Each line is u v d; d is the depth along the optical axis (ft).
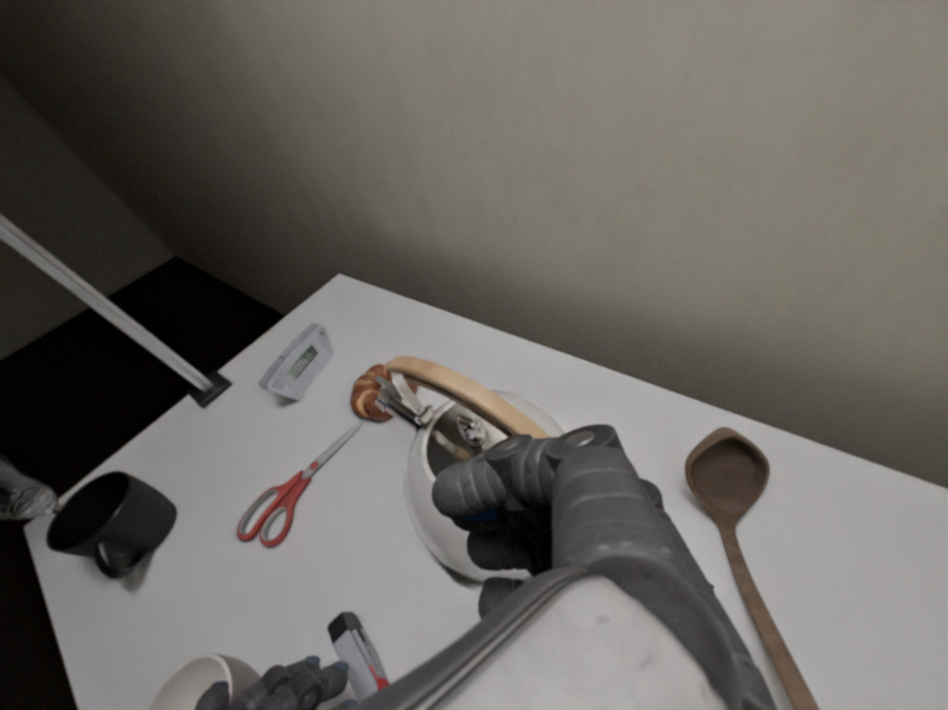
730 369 1.756
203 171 4.110
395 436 1.740
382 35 1.611
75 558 1.653
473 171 1.840
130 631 1.398
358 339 2.263
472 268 2.409
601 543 0.176
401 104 1.814
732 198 1.256
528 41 1.290
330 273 3.989
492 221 2.004
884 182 1.014
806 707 0.852
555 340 2.422
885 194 1.030
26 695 3.536
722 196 1.270
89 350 7.522
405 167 2.114
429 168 2.006
